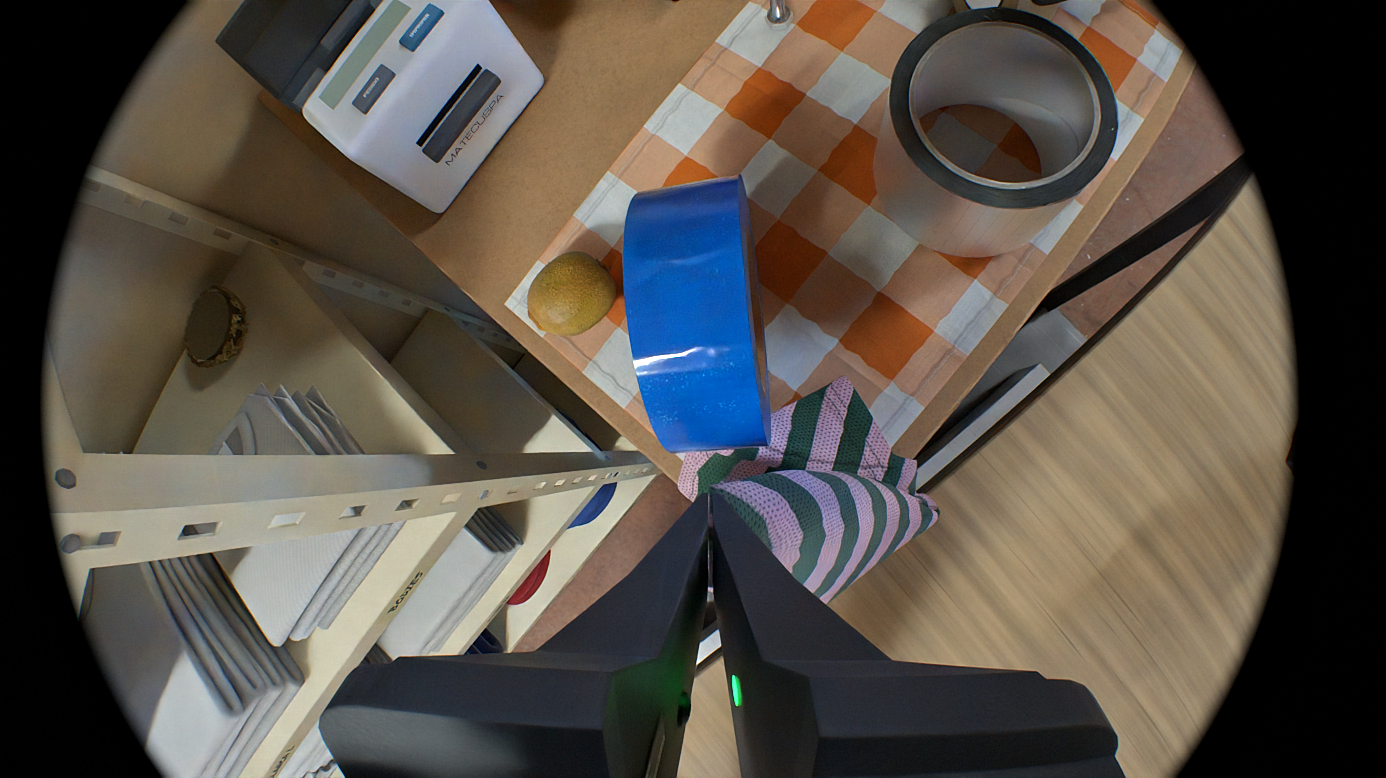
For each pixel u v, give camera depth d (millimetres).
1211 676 311
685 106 356
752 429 233
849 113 330
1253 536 312
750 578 87
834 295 324
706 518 109
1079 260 1041
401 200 408
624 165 363
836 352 321
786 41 343
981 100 306
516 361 1223
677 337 211
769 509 148
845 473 226
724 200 218
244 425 430
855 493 217
